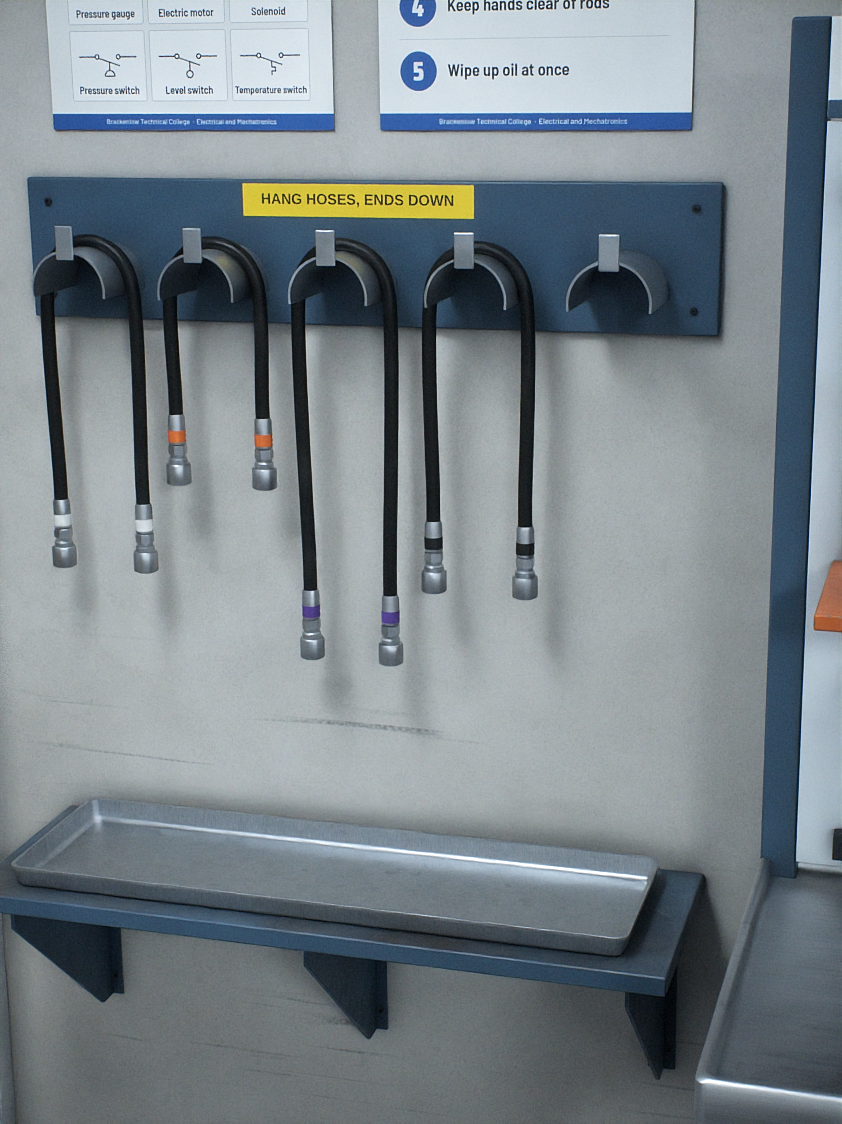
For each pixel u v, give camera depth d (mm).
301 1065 2710
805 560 2025
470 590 2455
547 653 2446
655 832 2466
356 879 2449
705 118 2223
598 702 2443
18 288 2530
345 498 2472
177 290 2384
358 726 2550
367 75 2324
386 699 2528
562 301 2313
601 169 2272
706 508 2339
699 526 2347
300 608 2531
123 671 2632
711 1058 1707
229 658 2580
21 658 2673
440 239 2337
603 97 2246
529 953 2247
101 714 2659
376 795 2568
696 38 2203
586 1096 2592
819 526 2002
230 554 2540
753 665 2372
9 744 2715
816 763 2068
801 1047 1764
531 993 2577
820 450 1981
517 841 2526
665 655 2402
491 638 2463
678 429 2324
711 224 2240
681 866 2468
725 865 2450
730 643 2374
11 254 2521
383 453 2442
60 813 2720
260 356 2372
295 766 2592
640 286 2282
